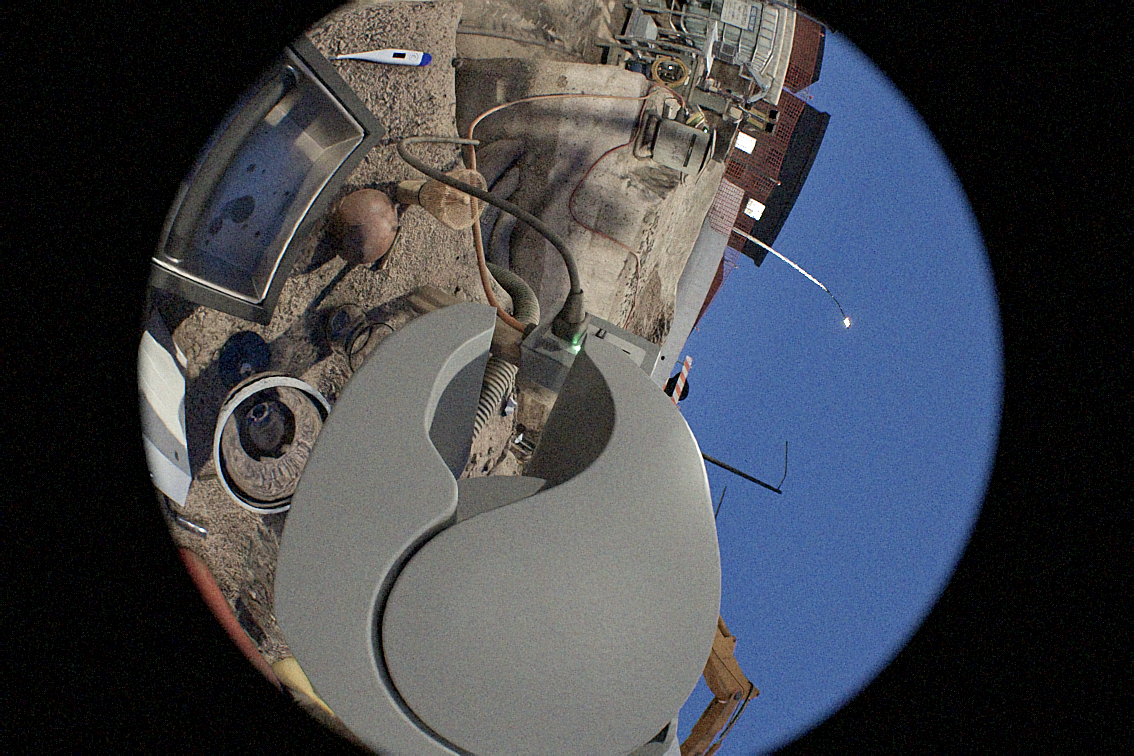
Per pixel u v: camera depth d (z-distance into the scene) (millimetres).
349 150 93
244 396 68
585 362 81
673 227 1961
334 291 215
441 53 119
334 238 156
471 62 472
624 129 672
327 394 248
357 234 162
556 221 1020
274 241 95
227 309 59
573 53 972
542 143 791
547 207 986
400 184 219
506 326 322
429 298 337
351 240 163
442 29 86
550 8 489
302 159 95
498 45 603
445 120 206
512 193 930
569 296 217
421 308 328
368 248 179
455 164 271
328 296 209
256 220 85
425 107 171
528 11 455
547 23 608
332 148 103
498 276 532
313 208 93
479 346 71
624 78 506
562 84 571
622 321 1685
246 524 113
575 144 763
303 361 204
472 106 625
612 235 987
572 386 87
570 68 511
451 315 74
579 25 737
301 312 182
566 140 760
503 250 1082
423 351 51
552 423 99
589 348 87
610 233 983
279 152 66
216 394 89
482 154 708
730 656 1282
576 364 87
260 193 74
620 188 841
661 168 1203
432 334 59
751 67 841
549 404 1840
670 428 61
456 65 149
